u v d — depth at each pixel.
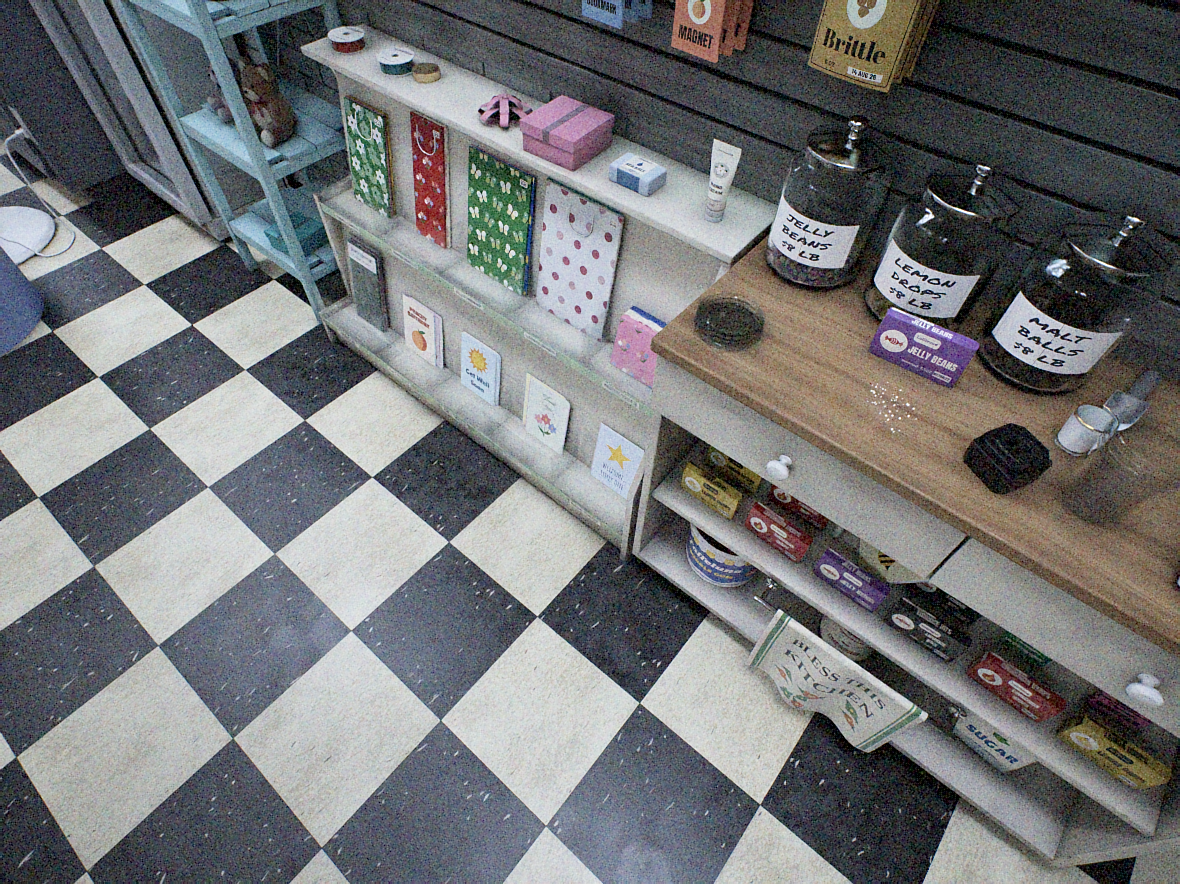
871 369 0.942
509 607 1.562
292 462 1.805
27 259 2.312
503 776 1.340
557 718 1.411
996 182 0.854
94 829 1.270
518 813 1.301
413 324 1.866
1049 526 0.788
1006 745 1.204
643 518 1.413
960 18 0.843
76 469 1.777
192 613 1.538
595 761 1.361
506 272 1.567
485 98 1.413
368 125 1.622
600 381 1.416
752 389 0.914
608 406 1.521
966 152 0.932
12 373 1.984
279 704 1.417
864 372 0.938
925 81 0.911
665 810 1.309
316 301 2.072
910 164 0.991
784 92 1.049
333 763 1.349
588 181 1.224
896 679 1.374
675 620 1.550
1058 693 1.110
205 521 1.687
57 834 1.264
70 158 2.327
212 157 2.179
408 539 1.667
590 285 1.414
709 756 1.371
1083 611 0.775
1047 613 0.813
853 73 0.854
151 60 1.748
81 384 1.963
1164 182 0.810
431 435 1.871
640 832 1.285
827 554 1.179
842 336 0.982
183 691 1.430
